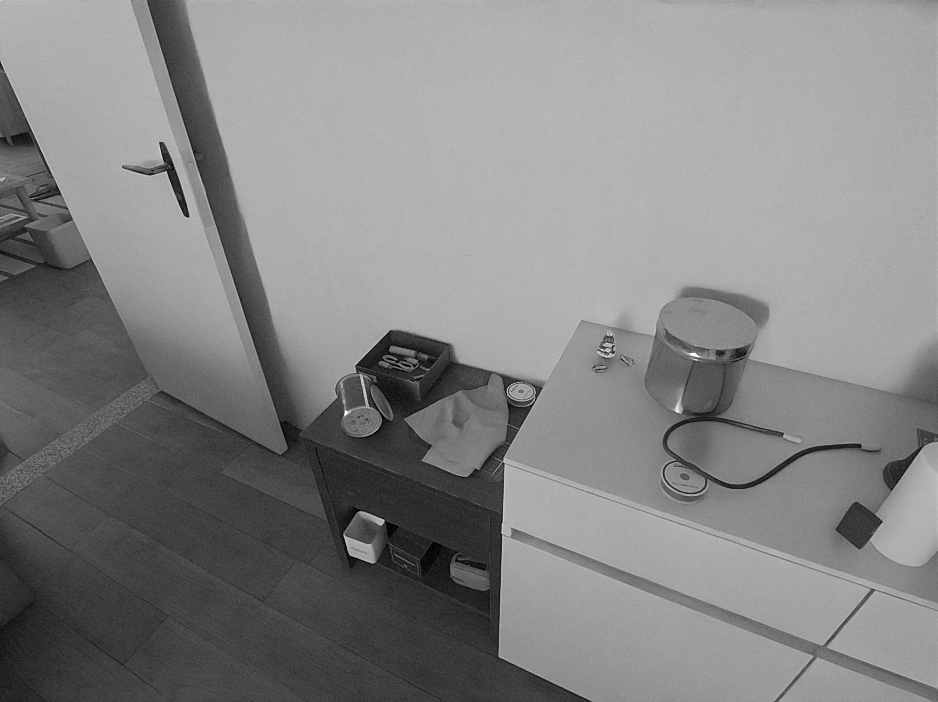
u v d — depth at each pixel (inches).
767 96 30.15
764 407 35.21
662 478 29.65
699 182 34.38
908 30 25.87
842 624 27.75
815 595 27.14
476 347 51.37
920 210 29.82
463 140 40.05
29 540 60.66
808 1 27.01
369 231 49.19
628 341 41.59
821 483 29.97
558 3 32.20
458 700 46.96
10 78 58.50
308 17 39.93
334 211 49.71
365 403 43.81
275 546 59.98
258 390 63.96
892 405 35.10
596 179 37.27
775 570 27.41
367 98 41.62
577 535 33.13
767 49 28.93
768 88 29.91
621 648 38.32
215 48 45.30
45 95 53.87
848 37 27.09
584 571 34.95
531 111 36.62
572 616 38.79
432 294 50.08
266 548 59.77
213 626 52.56
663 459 31.71
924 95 26.98
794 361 38.16
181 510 64.09
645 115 33.59
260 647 50.88
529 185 39.74
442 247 46.52
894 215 30.53
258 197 53.14
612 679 41.51
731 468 31.04
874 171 29.81
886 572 25.43
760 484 30.03
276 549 59.66
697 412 34.41
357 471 44.95
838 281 33.90
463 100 38.31
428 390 49.85
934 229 30.00
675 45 30.76
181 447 72.63
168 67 48.84
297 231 53.38
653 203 36.44
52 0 44.84
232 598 54.96
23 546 60.00
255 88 45.82
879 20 26.16
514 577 39.29
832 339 36.09
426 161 42.46
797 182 31.87
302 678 48.58
